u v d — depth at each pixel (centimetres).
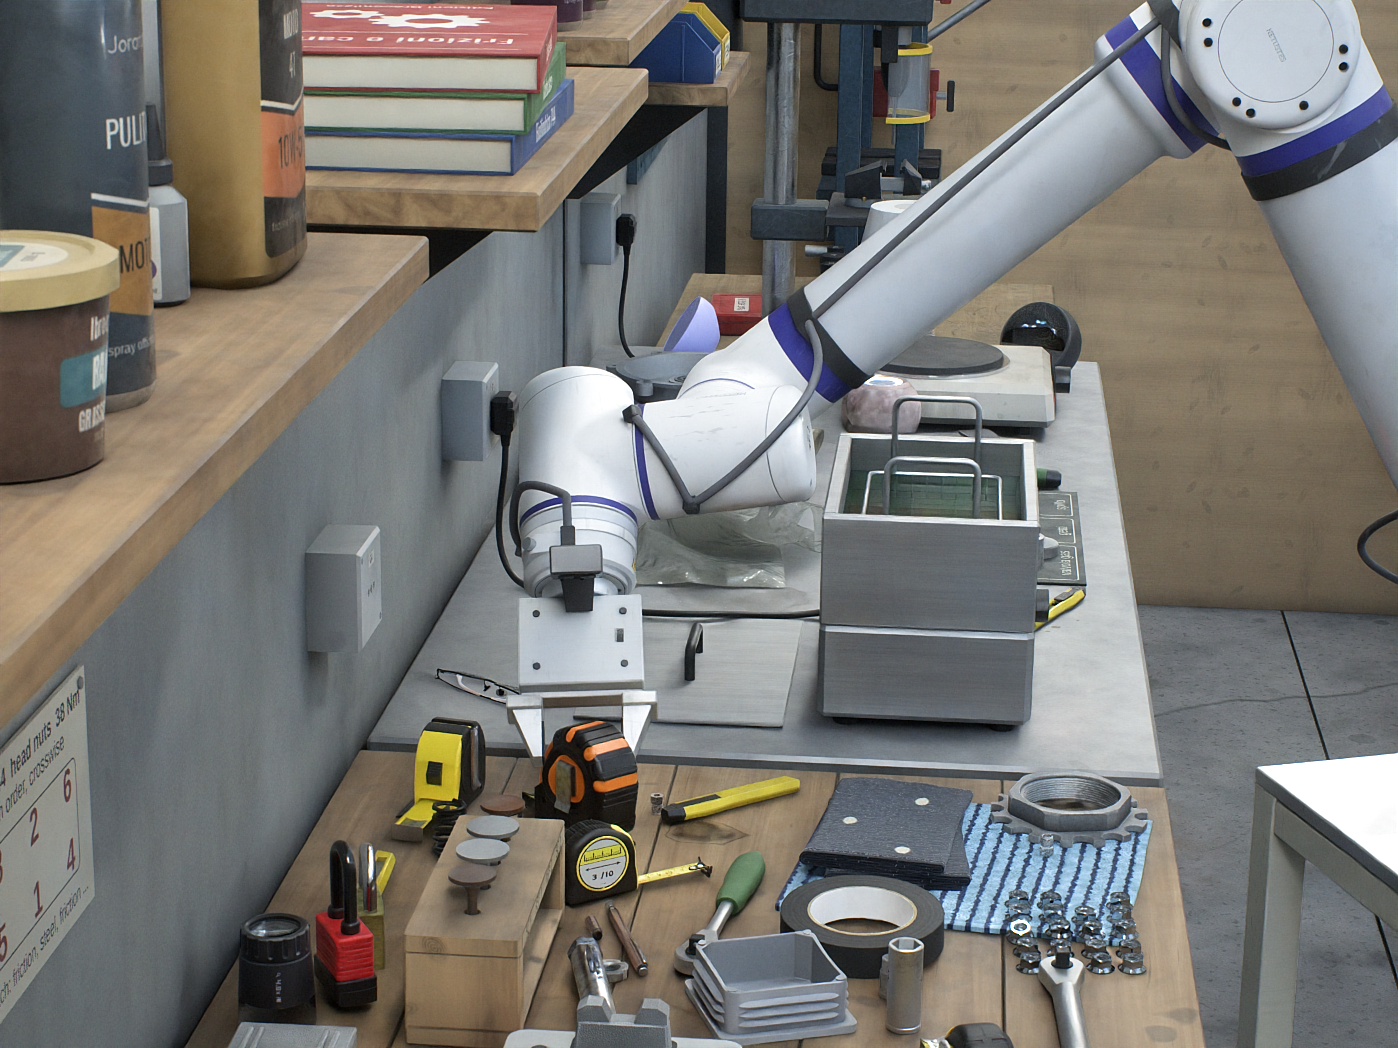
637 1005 207.2
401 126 185.8
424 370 284.9
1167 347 580.1
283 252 151.7
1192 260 574.8
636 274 463.5
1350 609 591.5
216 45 146.2
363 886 211.0
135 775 189.3
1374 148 230.2
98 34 120.3
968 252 251.1
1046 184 248.7
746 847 235.4
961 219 250.6
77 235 118.3
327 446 242.6
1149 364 581.4
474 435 295.5
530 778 249.4
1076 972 209.6
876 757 255.4
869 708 260.7
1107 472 348.6
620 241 397.0
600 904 224.1
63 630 100.3
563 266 378.9
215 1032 202.1
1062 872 230.2
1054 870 230.5
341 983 203.9
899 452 283.5
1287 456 583.9
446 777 239.6
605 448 245.0
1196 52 227.6
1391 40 559.5
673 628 287.7
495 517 332.1
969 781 250.2
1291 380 579.6
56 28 119.7
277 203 150.3
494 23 200.5
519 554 248.8
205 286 150.3
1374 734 523.8
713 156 577.8
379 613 244.4
